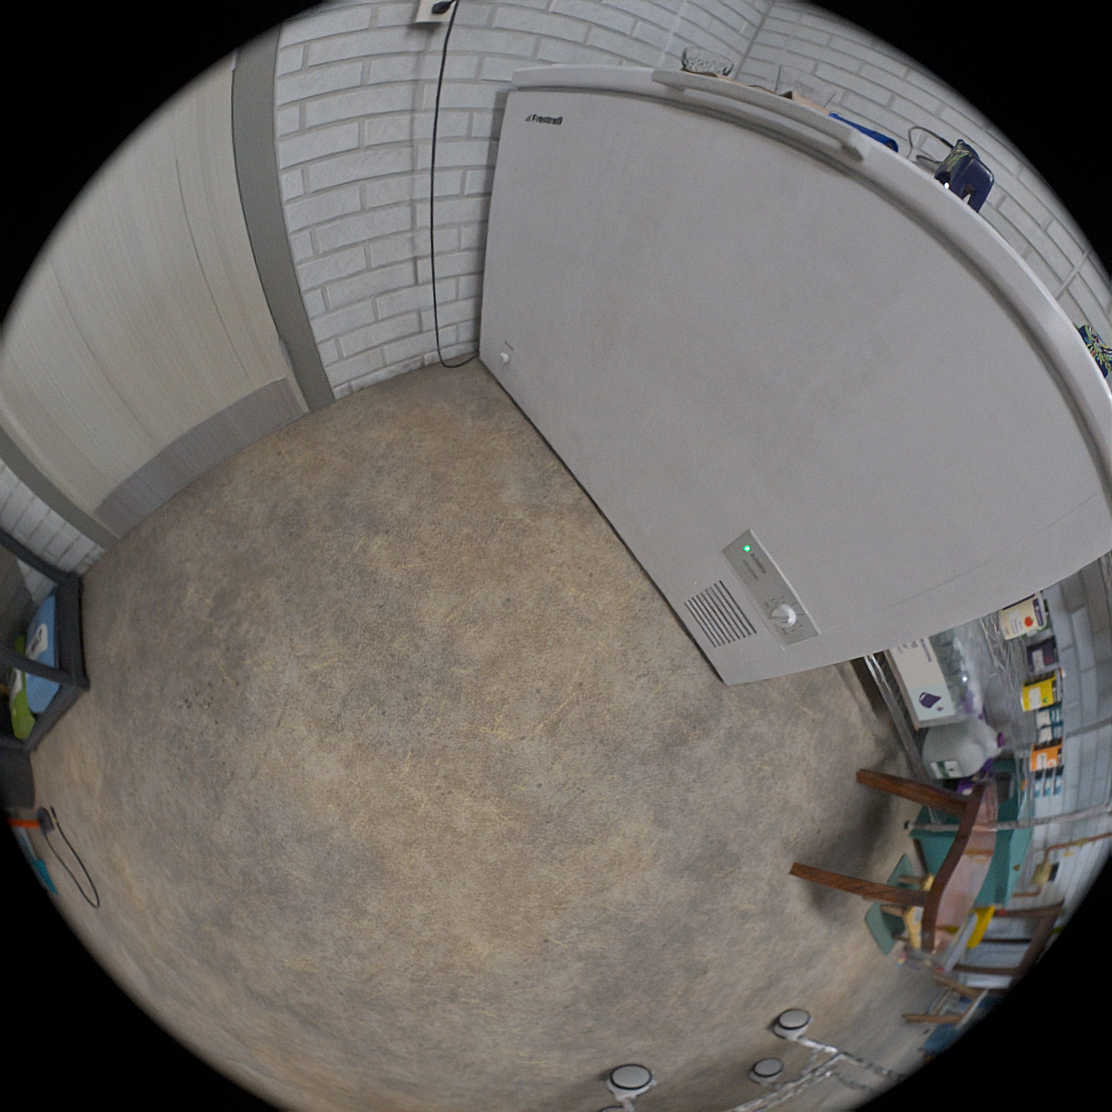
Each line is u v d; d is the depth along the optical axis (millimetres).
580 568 794
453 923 456
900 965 396
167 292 266
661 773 655
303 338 614
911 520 284
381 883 461
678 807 632
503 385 933
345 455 782
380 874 469
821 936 506
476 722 630
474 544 765
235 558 625
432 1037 289
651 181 296
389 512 752
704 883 567
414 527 751
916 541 287
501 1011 367
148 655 473
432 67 180
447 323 850
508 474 851
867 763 743
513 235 556
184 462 592
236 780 457
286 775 498
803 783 693
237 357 519
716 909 541
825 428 332
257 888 368
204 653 531
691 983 444
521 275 615
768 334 328
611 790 626
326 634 625
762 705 754
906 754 779
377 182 393
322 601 647
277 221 335
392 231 521
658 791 639
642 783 641
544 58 224
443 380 936
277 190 275
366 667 622
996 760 554
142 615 497
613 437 671
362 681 610
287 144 197
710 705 732
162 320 300
